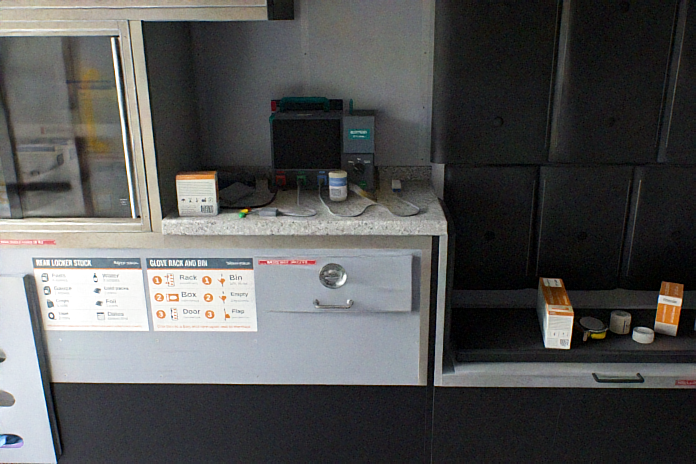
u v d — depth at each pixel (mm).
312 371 1764
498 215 1991
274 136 1822
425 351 1731
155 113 1580
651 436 1800
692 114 1884
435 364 1745
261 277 1665
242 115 1960
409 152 1983
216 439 1844
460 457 1840
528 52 1841
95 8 1475
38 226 1646
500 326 1900
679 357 1758
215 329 1730
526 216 1996
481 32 1826
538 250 2036
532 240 2036
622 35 1818
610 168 1936
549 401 1774
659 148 1937
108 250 1667
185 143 1840
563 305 1772
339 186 1756
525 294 2123
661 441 1805
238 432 1834
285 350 1746
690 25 1811
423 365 1745
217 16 1472
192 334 1738
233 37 1888
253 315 1714
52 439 1824
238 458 1862
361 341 1731
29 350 1733
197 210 1646
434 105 1912
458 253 2038
